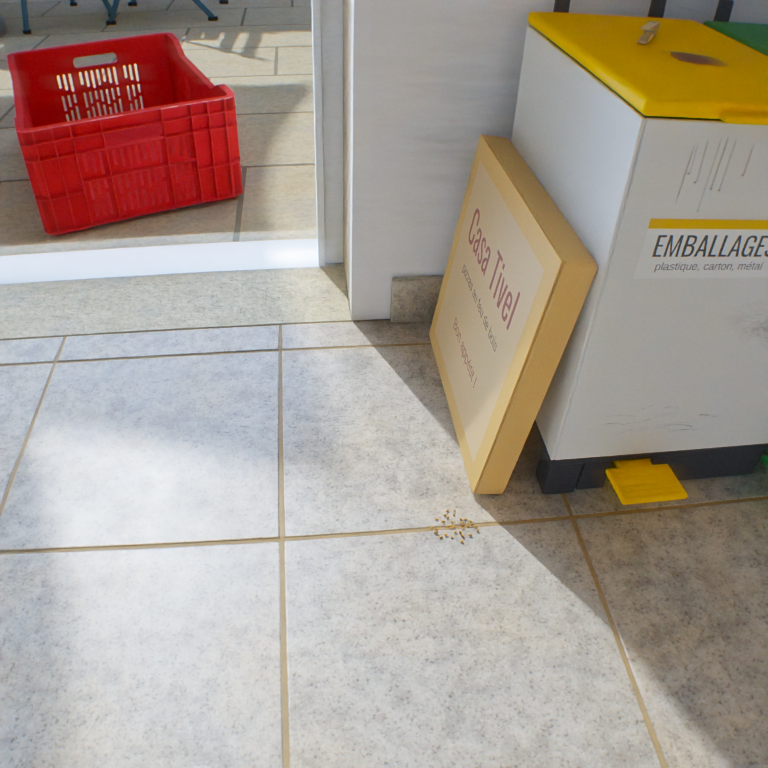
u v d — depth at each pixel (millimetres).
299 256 1166
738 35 672
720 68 560
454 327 884
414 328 1031
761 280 603
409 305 1020
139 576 694
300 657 632
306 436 854
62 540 724
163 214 1301
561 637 651
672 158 513
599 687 611
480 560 720
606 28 656
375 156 871
